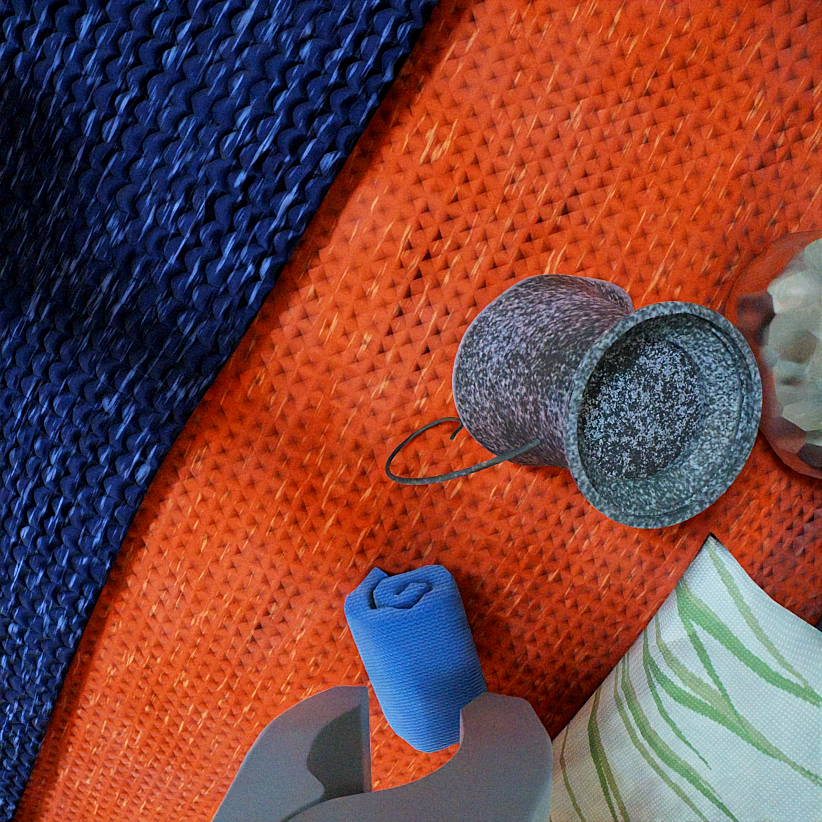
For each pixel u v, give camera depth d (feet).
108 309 0.878
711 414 0.588
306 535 1.023
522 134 0.802
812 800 0.608
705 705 0.697
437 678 0.898
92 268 0.863
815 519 0.969
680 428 0.604
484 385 0.766
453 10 0.756
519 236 0.846
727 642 0.712
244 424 0.964
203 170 0.805
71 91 0.783
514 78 0.779
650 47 0.752
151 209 0.828
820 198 0.795
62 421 0.938
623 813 0.759
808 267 0.687
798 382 0.731
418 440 0.959
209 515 1.019
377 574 1.003
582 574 1.025
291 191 0.809
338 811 0.424
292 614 1.077
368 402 0.942
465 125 0.803
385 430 0.956
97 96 0.784
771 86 0.755
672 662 0.736
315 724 0.564
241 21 0.736
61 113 0.794
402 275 0.875
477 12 0.754
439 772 0.460
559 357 0.621
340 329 0.907
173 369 0.901
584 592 1.037
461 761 0.473
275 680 1.129
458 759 0.476
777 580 1.014
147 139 0.799
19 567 1.032
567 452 0.553
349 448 0.969
